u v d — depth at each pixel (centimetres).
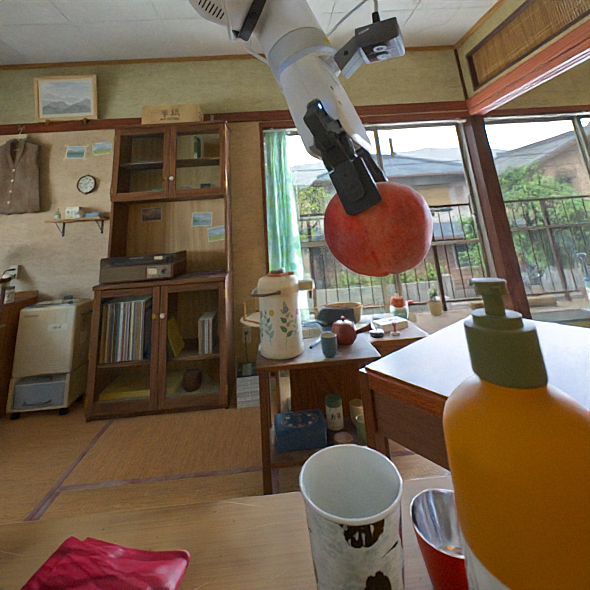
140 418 180.0
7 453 158.1
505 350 17.4
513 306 236.2
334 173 28.5
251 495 123.0
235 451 148.0
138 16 224.3
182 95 272.8
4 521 119.1
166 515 32.7
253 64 282.5
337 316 204.3
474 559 15.8
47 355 193.9
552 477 14.2
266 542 29.2
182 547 29.3
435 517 27.7
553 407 16.2
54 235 240.4
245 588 25.6
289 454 121.5
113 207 220.7
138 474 137.9
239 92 275.2
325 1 222.2
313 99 30.7
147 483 132.6
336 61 34.9
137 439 161.6
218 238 239.9
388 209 26.5
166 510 33.3
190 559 28.2
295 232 251.4
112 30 237.4
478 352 18.3
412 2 229.6
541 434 15.2
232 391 200.7
